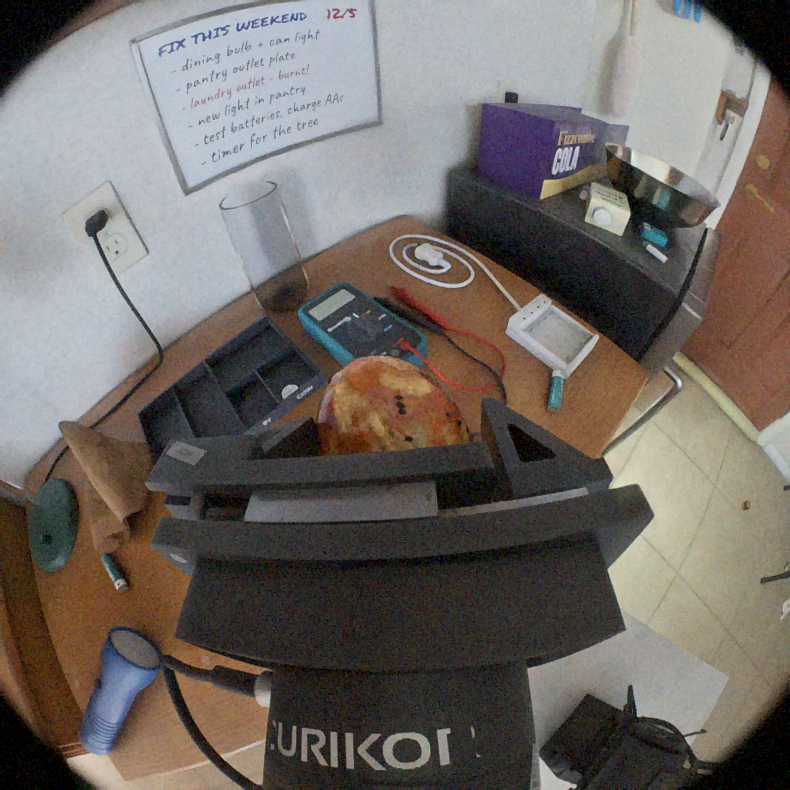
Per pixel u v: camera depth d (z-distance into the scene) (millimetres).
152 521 263
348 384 109
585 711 196
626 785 63
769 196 460
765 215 517
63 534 229
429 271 431
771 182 418
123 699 130
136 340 361
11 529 238
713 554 746
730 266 781
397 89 347
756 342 808
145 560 239
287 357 361
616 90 445
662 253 342
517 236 452
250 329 373
